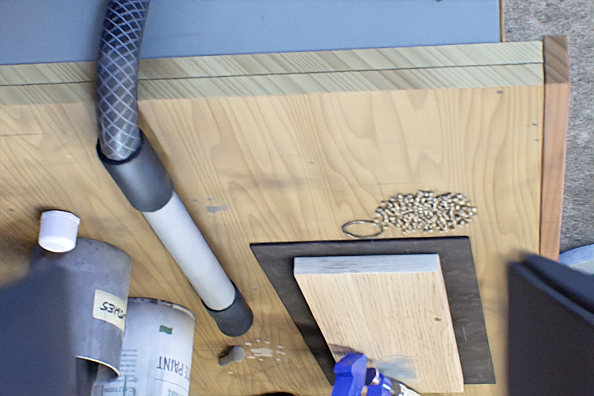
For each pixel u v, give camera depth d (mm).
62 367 94
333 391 1388
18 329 81
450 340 1365
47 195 1126
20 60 996
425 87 924
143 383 1315
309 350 1493
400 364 1448
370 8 964
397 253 1199
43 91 978
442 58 932
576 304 80
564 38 923
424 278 1203
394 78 932
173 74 965
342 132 990
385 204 1109
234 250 1222
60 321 94
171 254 1153
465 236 1162
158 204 1041
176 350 1349
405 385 1525
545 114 949
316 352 1486
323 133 993
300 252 1208
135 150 974
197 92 954
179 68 966
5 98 981
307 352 1500
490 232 1153
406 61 936
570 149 2911
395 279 1209
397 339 1370
